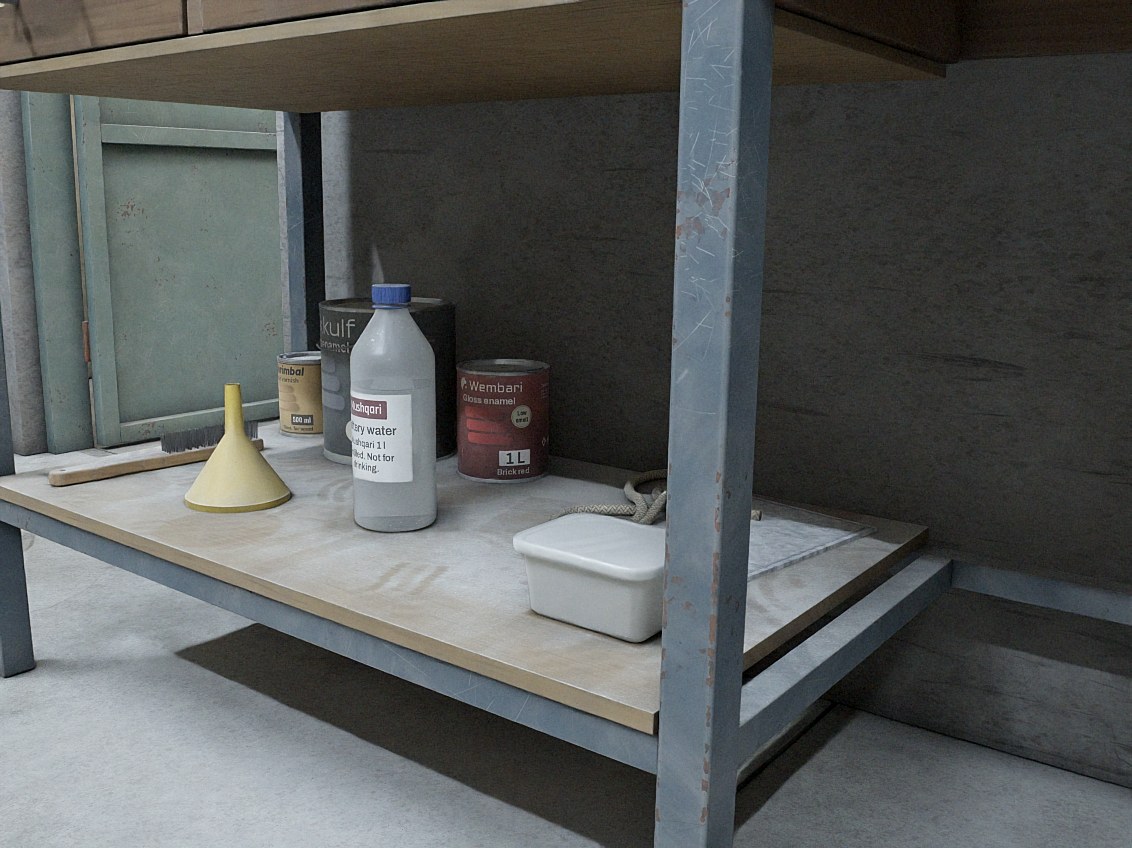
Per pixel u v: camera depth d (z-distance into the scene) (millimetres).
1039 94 1013
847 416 1183
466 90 1176
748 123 597
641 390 1342
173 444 1299
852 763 1114
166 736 1147
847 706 1241
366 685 1279
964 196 1070
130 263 2448
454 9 698
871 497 1180
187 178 2529
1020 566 1027
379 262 1585
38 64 1017
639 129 1285
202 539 1021
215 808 1013
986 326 1078
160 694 1244
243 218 2663
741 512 654
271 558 970
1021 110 1025
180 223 2532
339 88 1165
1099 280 1007
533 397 1235
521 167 1400
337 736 1156
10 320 2300
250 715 1199
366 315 1270
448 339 1330
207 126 2549
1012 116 1031
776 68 940
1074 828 995
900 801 1042
